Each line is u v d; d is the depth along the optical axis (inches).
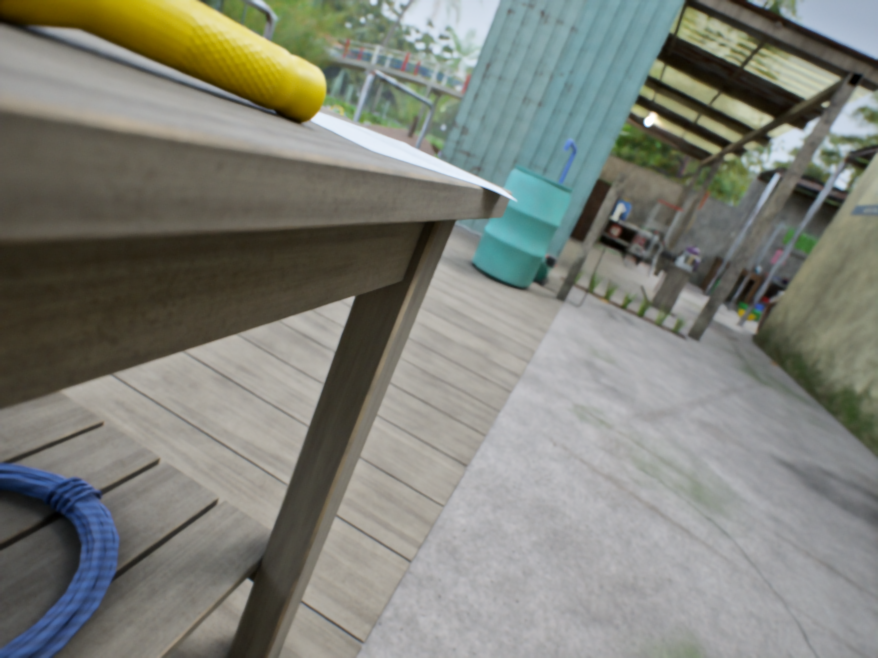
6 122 3.58
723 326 257.07
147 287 7.90
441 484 48.61
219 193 5.76
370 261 15.52
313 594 32.75
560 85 179.72
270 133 7.37
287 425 47.30
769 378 174.03
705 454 84.20
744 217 428.70
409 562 38.57
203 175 5.42
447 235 20.07
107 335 7.62
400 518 42.24
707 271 445.84
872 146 234.15
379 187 9.42
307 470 22.53
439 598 36.65
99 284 7.08
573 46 175.84
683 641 42.63
